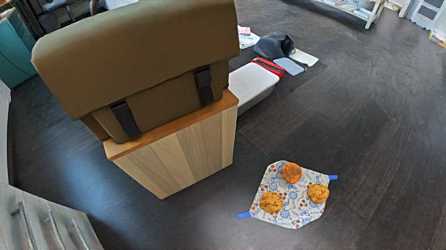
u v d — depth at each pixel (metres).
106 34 0.251
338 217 0.675
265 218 0.698
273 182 0.794
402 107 1.050
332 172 0.807
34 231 0.348
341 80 1.215
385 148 0.864
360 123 0.978
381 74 1.275
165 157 0.523
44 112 1.094
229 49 0.372
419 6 2.058
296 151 0.888
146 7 0.276
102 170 0.839
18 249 0.260
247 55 1.394
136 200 0.753
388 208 0.664
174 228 0.683
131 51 0.282
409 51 1.575
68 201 0.730
